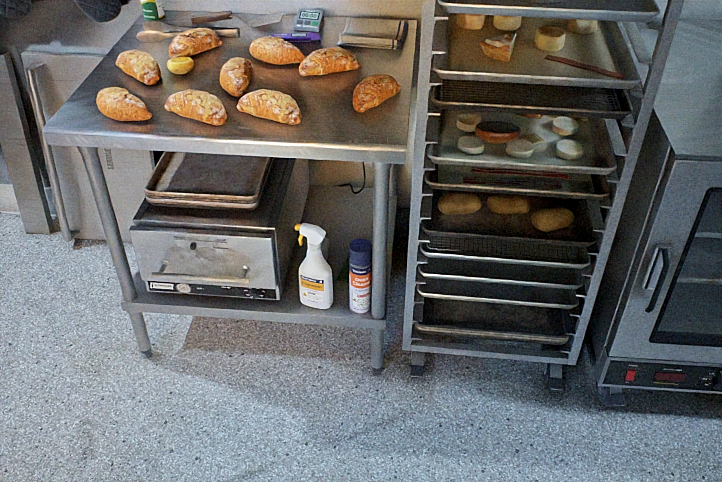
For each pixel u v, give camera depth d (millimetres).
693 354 1925
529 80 1563
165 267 2014
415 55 2335
